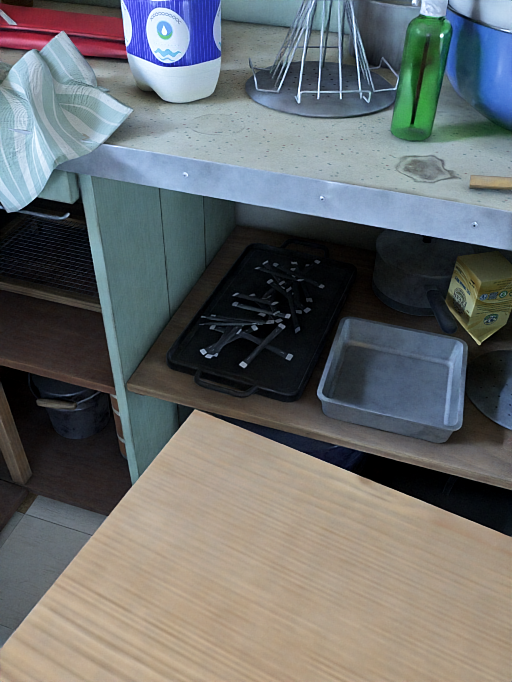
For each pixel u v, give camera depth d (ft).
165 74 2.576
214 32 2.559
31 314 3.871
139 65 2.660
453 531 1.554
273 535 1.534
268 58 3.218
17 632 1.339
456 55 2.403
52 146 2.265
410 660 1.315
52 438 4.771
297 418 3.201
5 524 4.251
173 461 1.699
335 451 3.768
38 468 4.553
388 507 1.603
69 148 2.298
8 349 3.619
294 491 1.634
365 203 2.168
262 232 4.594
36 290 3.747
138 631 1.348
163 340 3.640
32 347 3.638
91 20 3.292
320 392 3.116
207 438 1.763
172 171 2.329
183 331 3.599
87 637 1.335
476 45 2.273
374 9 2.999
